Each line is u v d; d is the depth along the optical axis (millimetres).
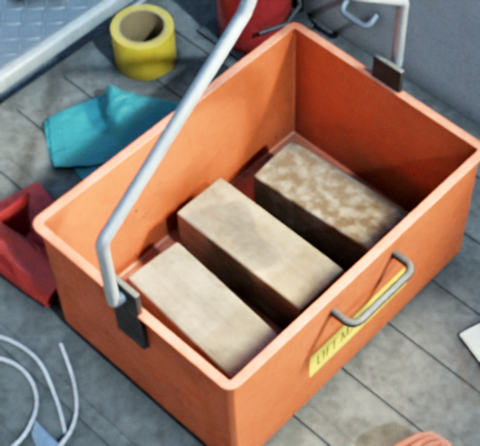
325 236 1731
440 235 1677
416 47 1956
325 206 1721
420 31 1924
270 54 1731
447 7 1843
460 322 1742
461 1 1812
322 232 1729
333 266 1660
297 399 1602
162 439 1626
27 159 1910
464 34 1853
